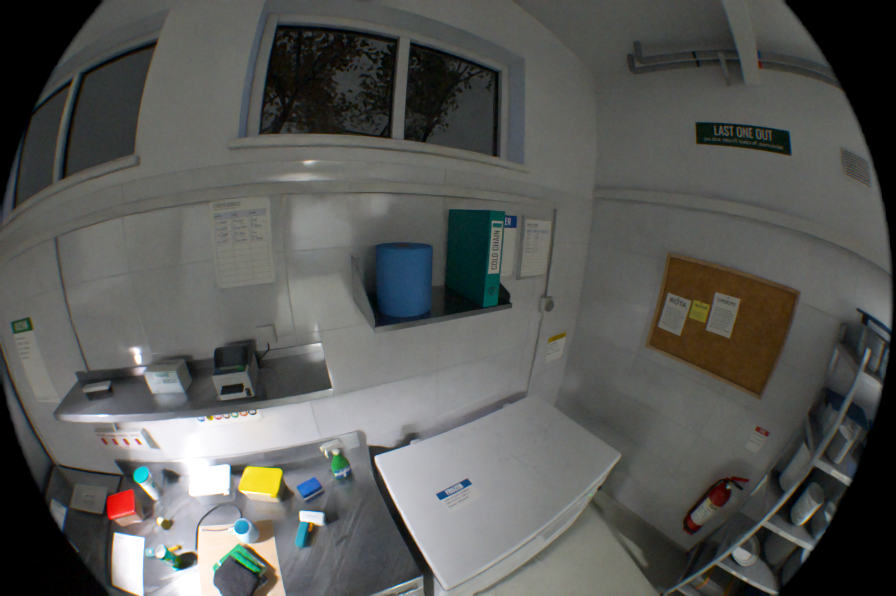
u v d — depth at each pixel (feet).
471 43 3.004
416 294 2.516
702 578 1.415
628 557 3.112
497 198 3.674
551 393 6.338
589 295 5.484
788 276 1.822
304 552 1.897
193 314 2.169
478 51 3.223
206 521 1.763
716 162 2.638
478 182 3.531
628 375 4.706
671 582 2.043
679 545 2.808
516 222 4.072
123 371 1.666
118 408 1.250
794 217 1.548
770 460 1.699
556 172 4.267
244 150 2.045
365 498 2.817
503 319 4.539
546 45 3.372
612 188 4.601
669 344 3.864
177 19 0.900
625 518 4.123
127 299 1.652
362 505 2.705
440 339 3.970
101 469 1.292
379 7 2.107
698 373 3.351
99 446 1.346
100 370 1.440
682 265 3.547
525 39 3.150
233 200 2.131
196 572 1.039
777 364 1.957
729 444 2.576
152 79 1.112
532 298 4.792
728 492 2.128
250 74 1.899
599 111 4.365
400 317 2.532
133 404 1.403
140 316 1.784
